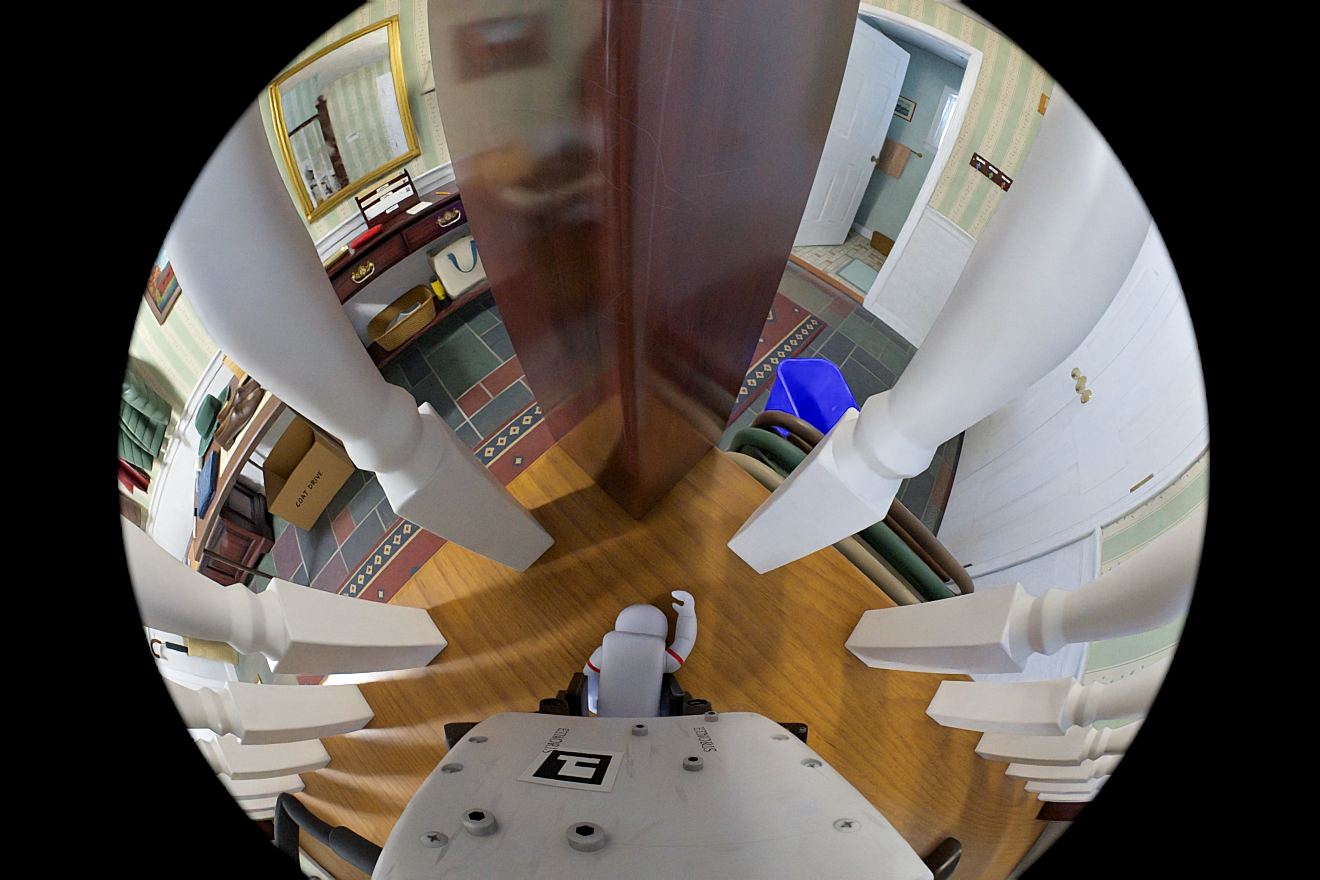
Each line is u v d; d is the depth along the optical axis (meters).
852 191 1.768
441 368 1.461
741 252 0.084
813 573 0.208
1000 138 0.413
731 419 1.388
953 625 0.104
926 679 0.169
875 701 0.166
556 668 0.174
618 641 0.142
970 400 0.050
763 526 0.157
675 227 0.058
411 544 1.069
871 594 0.202
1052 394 0.711
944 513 1.235
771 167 0.061
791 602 0.200
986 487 0.994
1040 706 0.062
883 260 2.320
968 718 0.113
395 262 0.968
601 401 0.112
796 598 0.201
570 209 0.053
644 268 0.061
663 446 0.150
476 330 1.584
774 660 0.183
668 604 0.197
